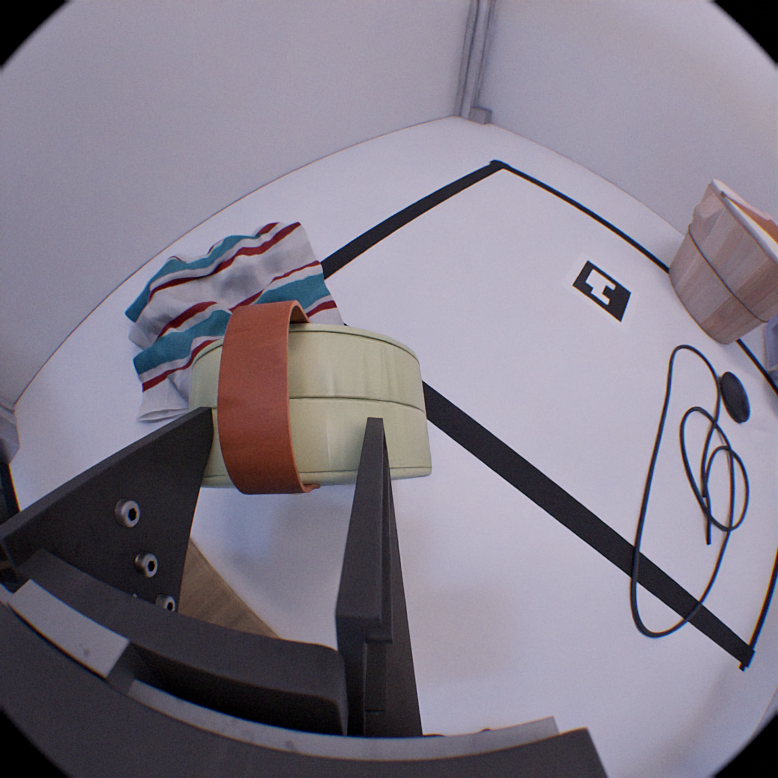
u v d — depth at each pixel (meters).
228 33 0.184
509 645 0.179
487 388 0.270
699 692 0.121
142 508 0.060
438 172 0.433
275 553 0.205
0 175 0.097
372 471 0.063
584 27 0.263
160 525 0.066
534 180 0.451
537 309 0.313
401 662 0.064
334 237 0.348
